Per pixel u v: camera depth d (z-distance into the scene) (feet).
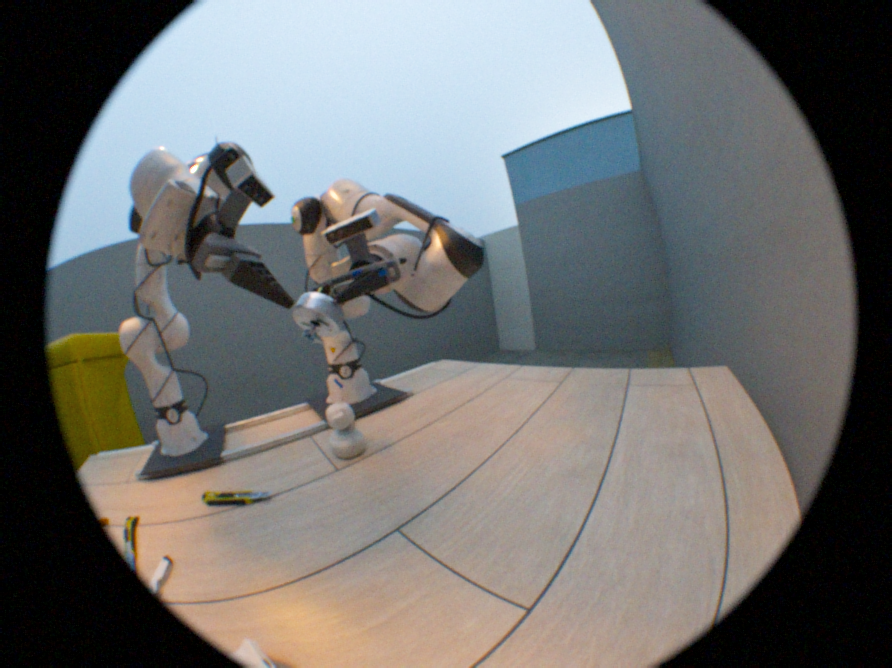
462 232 1.350
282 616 0.230
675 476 0.711
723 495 0.398
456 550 0.717
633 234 9.503
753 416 0.659
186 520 0.459
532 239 13.504
